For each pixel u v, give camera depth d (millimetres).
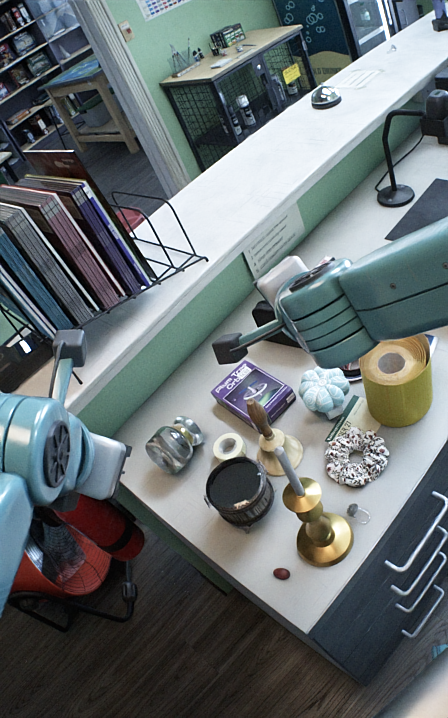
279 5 3034
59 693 1589
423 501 819
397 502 743
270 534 786
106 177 4500
